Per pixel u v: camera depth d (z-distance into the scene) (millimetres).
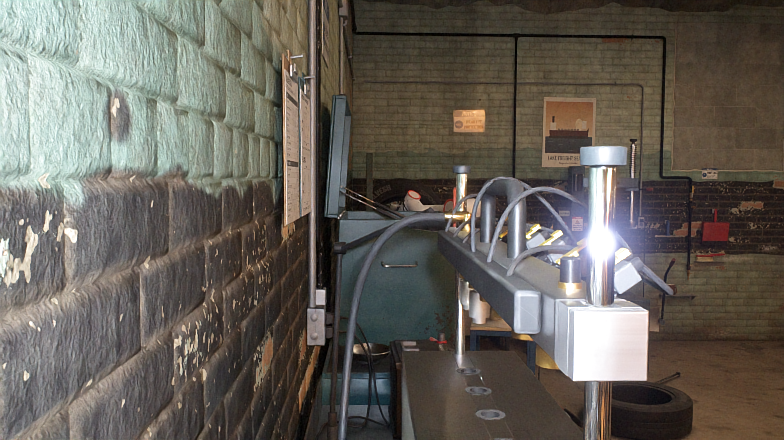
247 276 1010
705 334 6782
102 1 453
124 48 494
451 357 769
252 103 1028
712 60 6631
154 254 572
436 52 6546
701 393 5096
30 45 365
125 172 504
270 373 1243
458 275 775
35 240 369
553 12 6551
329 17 2958
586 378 292
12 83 341
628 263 371
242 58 952
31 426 366
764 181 6714
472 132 6599
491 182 543
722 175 6697
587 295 305
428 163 6604
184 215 657
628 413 4166
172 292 622
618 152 294
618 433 4204
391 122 6572
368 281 2462
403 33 6491
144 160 543
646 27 6595
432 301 2473
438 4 6444
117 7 480
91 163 439
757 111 6672
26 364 355
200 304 737
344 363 726
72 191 413
